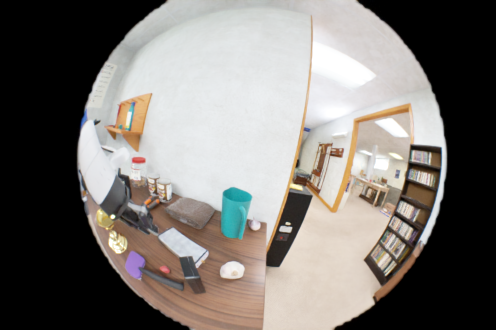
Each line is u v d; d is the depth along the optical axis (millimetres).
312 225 1615
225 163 537
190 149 539
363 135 3085
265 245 379
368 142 3563
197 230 362
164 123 531
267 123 509
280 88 488
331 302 285
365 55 540
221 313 77
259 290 179
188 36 450
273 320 207
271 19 418
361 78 934
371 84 913
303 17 394
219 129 521
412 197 450
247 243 373
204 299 107
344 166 2147
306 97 480
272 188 539
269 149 520
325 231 1452
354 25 254
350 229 1468
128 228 170
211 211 480
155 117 530
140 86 509
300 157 5681
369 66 651
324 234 1375
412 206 376
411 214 346
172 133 535
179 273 155
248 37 453
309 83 469
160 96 514
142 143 555
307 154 4749
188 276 108
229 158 533
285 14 399
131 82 505
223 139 525
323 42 683
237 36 453
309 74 463
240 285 188
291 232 740
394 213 604
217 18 420
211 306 91
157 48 457
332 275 625
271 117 505
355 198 3336
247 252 327
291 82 481
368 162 6551
